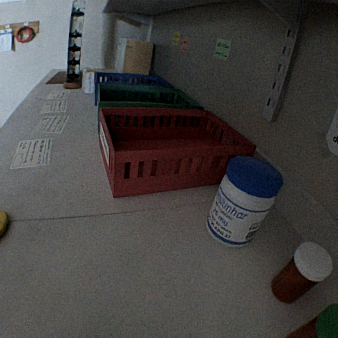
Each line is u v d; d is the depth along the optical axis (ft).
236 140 1.317
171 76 2.484
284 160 1.104
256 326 0.561
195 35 1.874
